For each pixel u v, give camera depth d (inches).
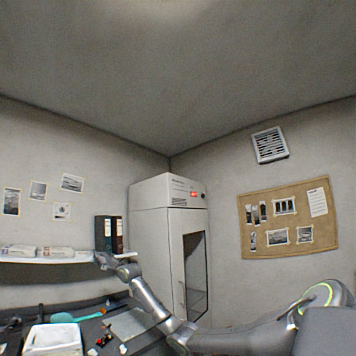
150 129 49.03
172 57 23.26
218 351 6.88
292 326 4.12
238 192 47.57
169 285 30.61
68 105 30.81
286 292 28.41
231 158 51.44
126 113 39.52
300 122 35.16
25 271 17.58
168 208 35.66
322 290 4.22
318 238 26.76
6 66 11.08
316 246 26.56
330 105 26.74
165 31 17.15
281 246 34.08
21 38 8.46
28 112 24.16
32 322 11.64
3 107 17.26
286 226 34.45
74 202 34.05
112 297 33.21
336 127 25.86
